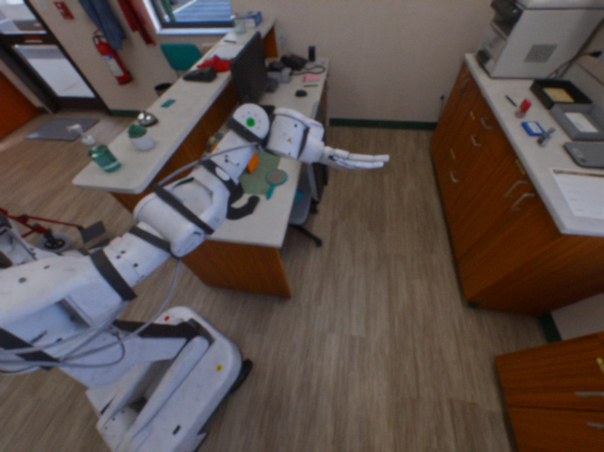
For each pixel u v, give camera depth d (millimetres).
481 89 1533
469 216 1560
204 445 1232
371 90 2527
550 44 1383
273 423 1271
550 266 1063
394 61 2284
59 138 3048
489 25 1634
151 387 1141
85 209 2286
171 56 2486
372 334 1506
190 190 519
